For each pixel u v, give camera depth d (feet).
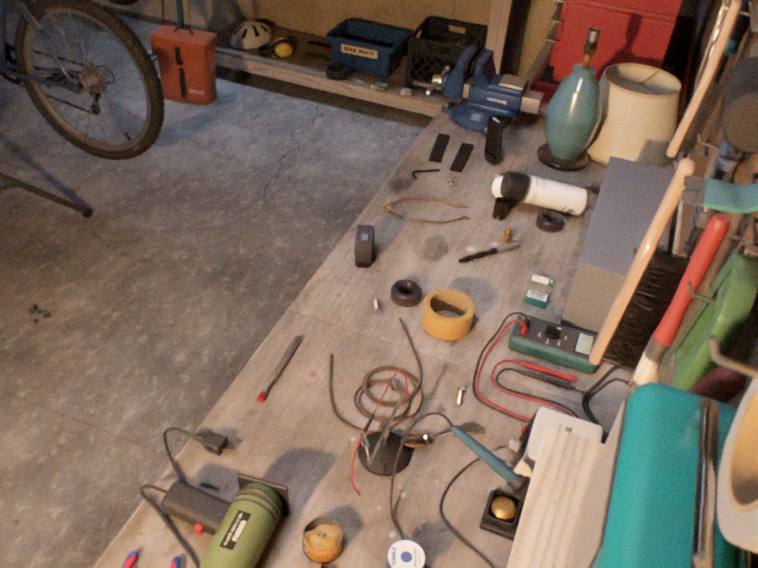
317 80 13.448
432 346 4.714
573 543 1.990
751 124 2.123
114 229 10.346
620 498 1.529
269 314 9.211
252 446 4.018
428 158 6.553
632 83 6.992
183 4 15.637
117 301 9.206
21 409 7.810
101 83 9.560
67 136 10.088
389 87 13.127
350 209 11.127
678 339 2.599
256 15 15.153
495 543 3.664
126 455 7.453
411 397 4.332
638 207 5.098
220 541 3.327
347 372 4.489
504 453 4.097
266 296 9.469
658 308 3.175
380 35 13.781
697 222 2.605
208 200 11.057
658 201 5.177
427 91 6.909
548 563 1.940
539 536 1.999
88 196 10.925
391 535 3.659
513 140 6.919
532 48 13.476
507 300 5.116
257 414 4.191
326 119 13.296
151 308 9.150
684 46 8.912
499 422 4.266
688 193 1.924
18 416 7.737
